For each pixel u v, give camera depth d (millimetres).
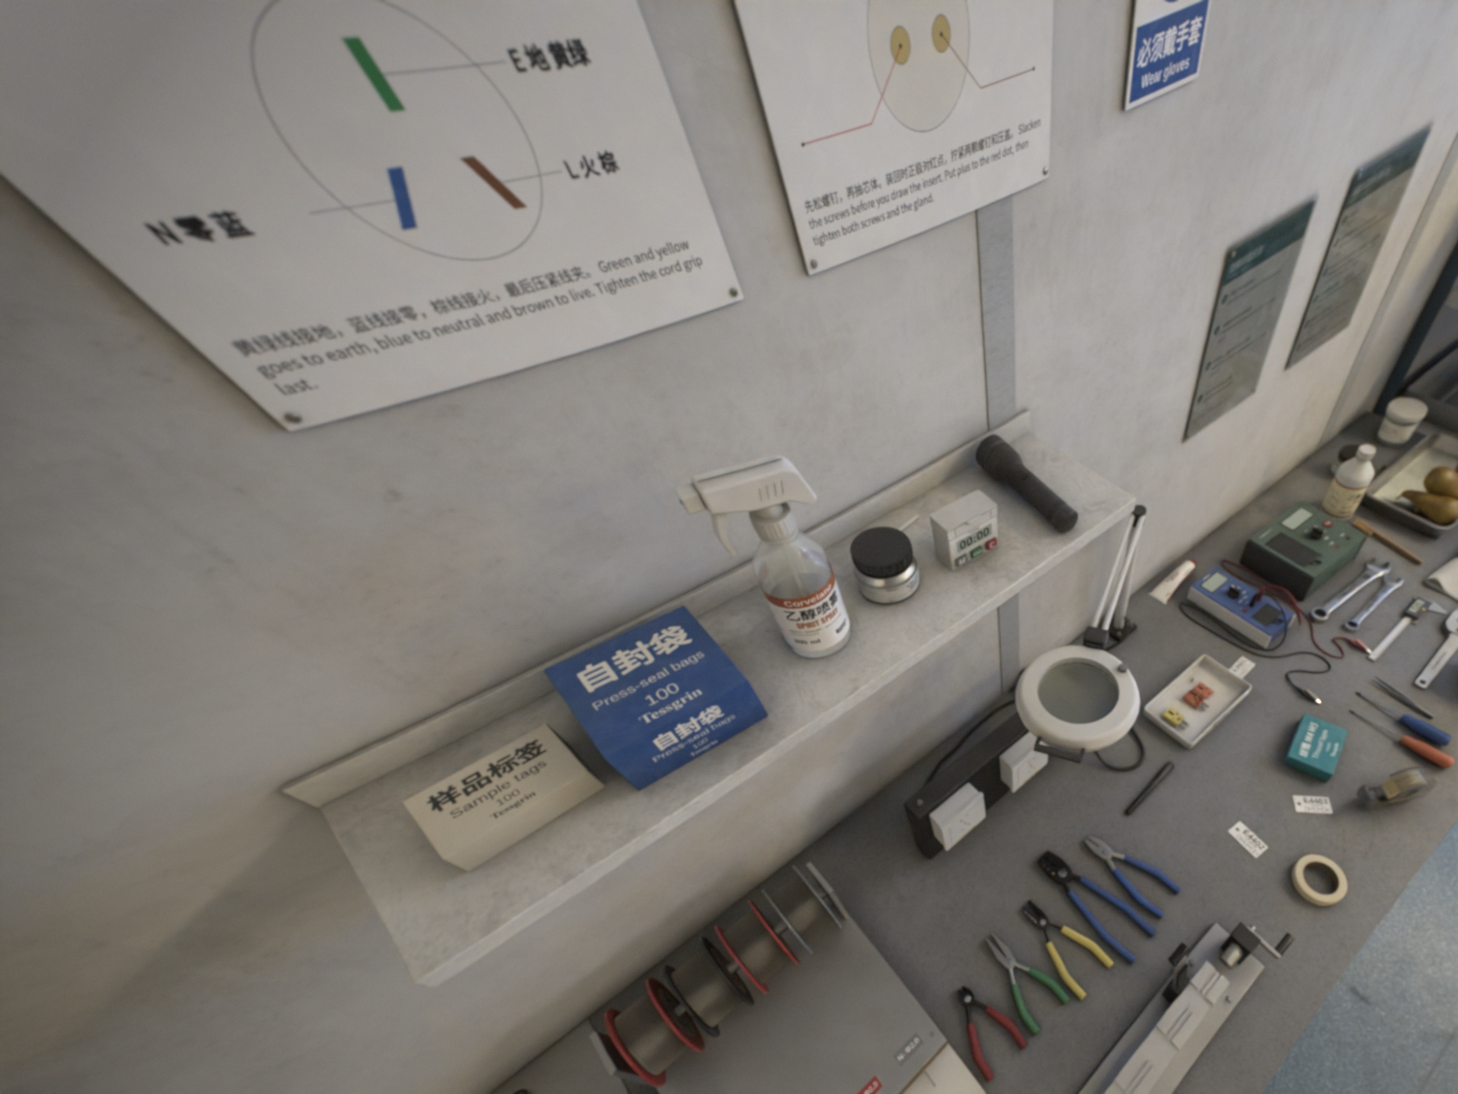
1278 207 1089
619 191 510
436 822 577
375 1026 809
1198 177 922
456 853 565
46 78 373
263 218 425
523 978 916
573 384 556
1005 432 915
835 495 785
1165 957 1100
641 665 631
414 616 581
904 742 1225
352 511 519
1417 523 1669
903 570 732
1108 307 934
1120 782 1279
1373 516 1719
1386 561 1627
